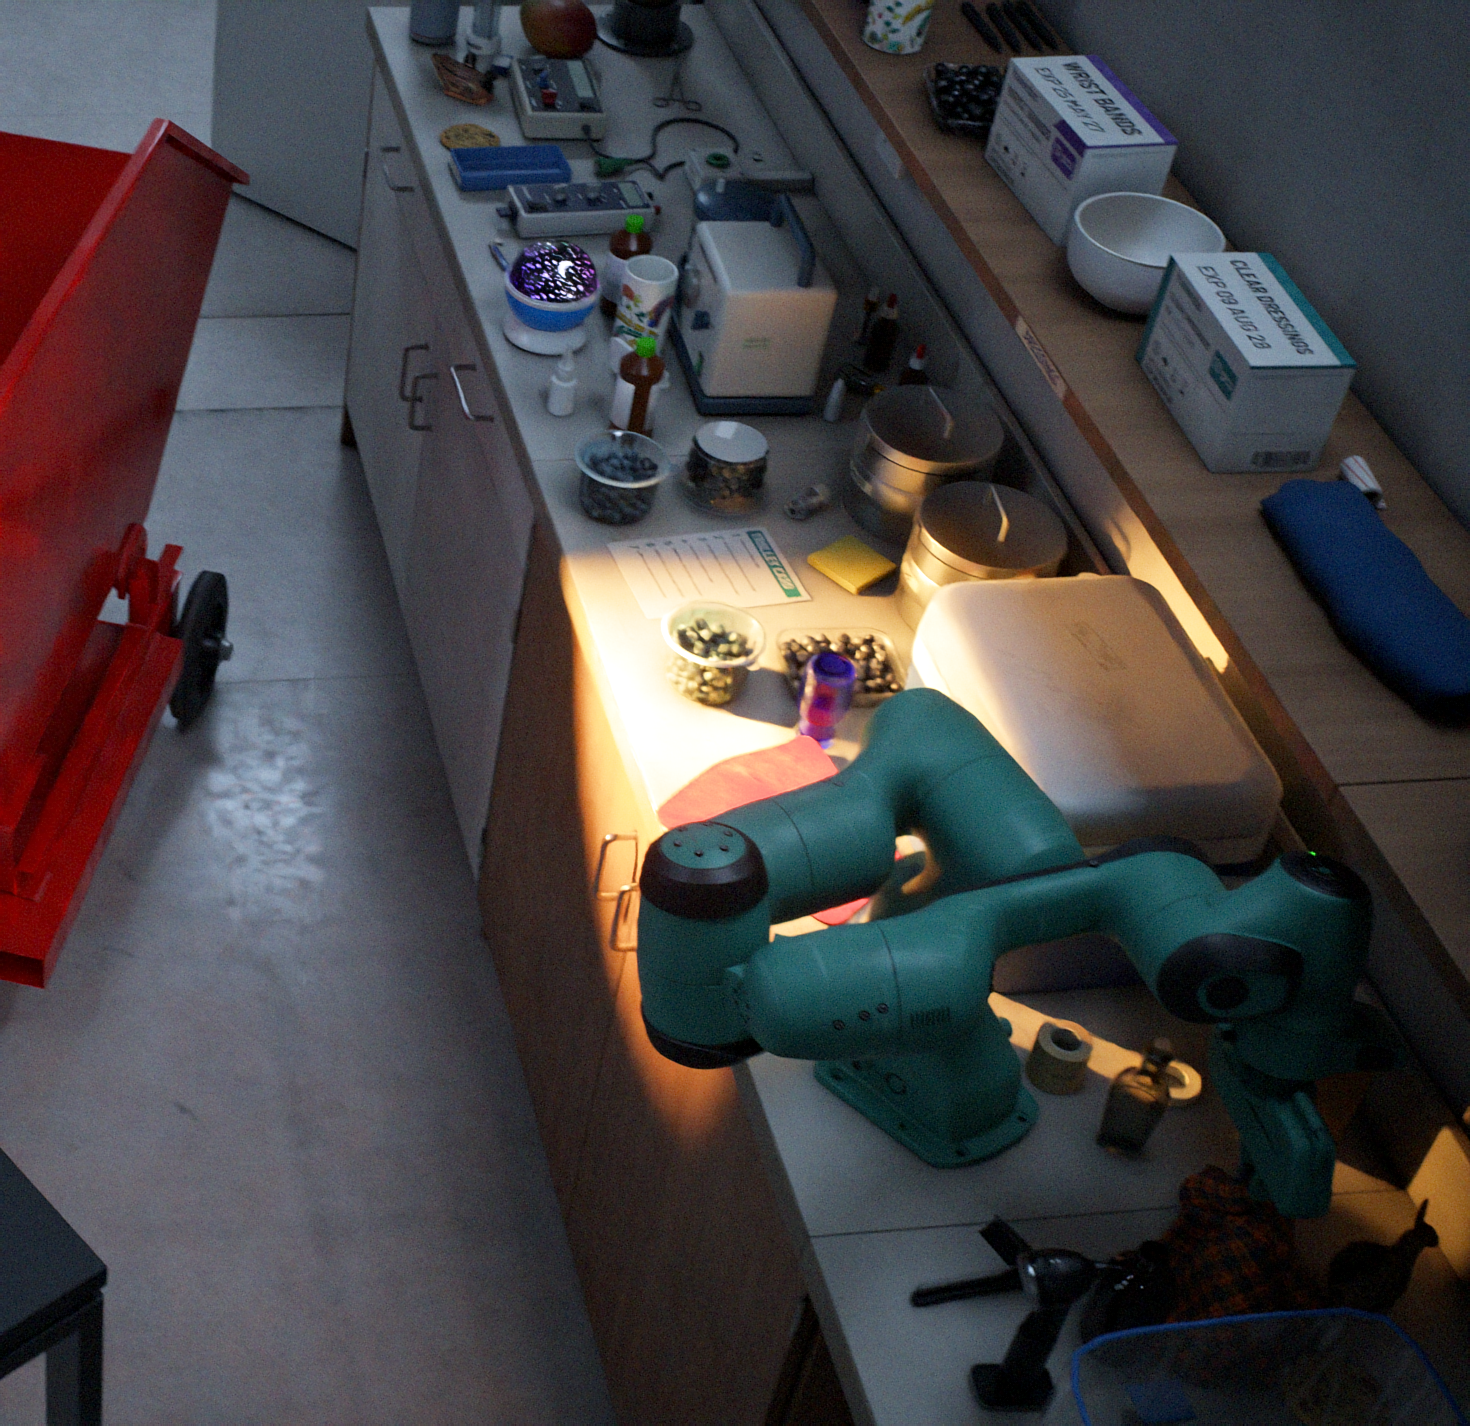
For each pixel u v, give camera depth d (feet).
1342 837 7.907
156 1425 9.943
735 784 8.738
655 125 12.591
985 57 9.374
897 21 9.261
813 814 6.870
